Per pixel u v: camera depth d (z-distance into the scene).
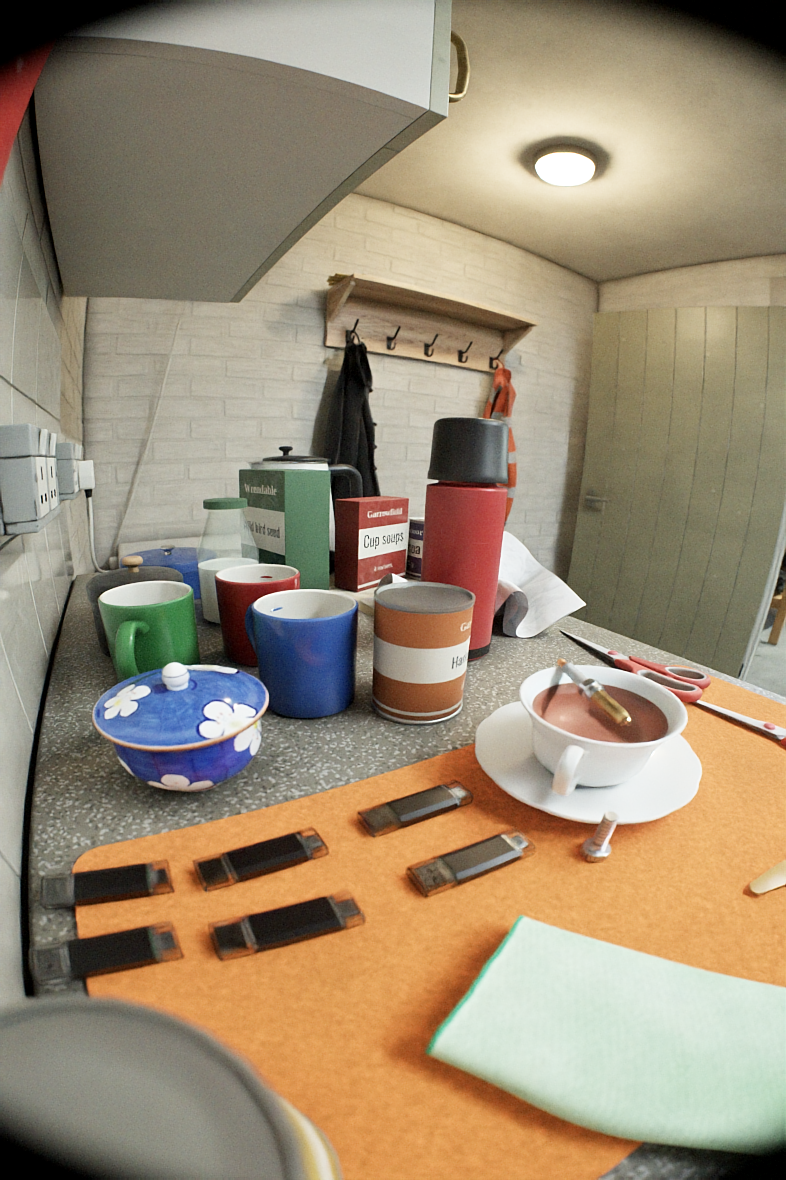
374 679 0.370
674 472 1.803
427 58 0.196
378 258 1.428
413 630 0.330
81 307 0.906
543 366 1.978
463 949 0.165
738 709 0.371
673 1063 0.091
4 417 0.299
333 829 0.239
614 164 0.943
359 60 0.179
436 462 0.422
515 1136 0.080
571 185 1.114
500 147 0.944
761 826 0.227
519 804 0.264
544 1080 0.093
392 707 0.358
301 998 0.137
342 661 0.351
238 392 1.389
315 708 0.353
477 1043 0.109
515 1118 0.087
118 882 0.174
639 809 0.236
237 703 0.257
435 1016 0.132
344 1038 0.121
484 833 0.240
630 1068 0.093
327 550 0.657
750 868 0.196
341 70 0.180
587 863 0.214
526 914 0.184
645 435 1.848
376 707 0.374
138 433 1.277
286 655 0.334
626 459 1.939
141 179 0.290
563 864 0.215
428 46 0.189
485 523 0.426
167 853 0.207
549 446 2.159
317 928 0.167
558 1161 0.068
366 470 1.547
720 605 1.788
